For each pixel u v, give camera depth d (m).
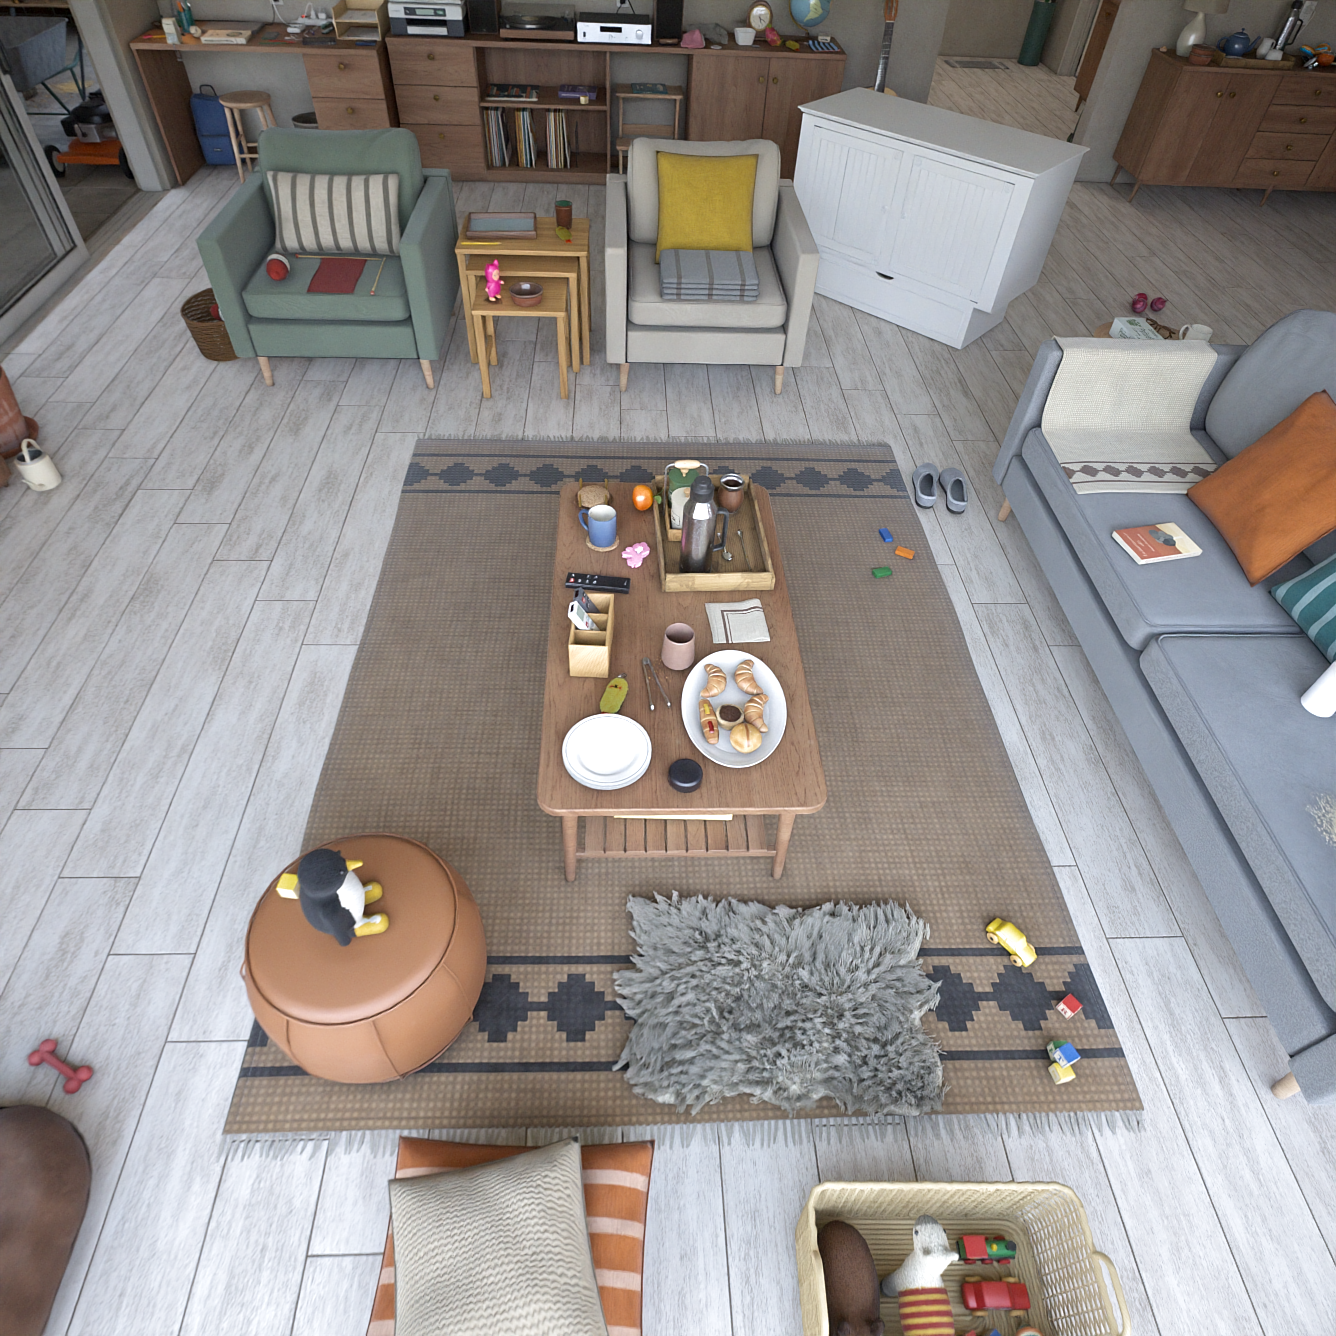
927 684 2.675
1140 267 4.987
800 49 5.033
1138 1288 1.638
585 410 3.689
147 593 2.825
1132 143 5.622
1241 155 5.473
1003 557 3.124
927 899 2.174
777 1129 1.802
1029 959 2.044
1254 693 2.096
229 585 2.865
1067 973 2.054
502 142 5.459
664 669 2.108
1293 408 2.512
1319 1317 1.616
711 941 2.033
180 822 2.248
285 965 1.616
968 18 8.115
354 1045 1.595
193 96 5.259
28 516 3.069
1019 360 4.151
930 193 3.851
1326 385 2.440
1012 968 2.057
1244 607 2.318
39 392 3.626
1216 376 2.823
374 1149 1.748
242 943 2.034
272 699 2.541
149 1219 1.652
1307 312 2.595
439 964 1.647
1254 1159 1.799
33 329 3.991
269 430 3.495
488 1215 1.369
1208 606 2.314
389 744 2.437
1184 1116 1.852
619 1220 1.471
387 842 1.806
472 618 2.793
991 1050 1.925
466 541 3.056
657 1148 1.773
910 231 4.008
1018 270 3.943
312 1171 1.719
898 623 2.856
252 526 3.078
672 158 3.502
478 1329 1.261
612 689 2.017
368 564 2.964
